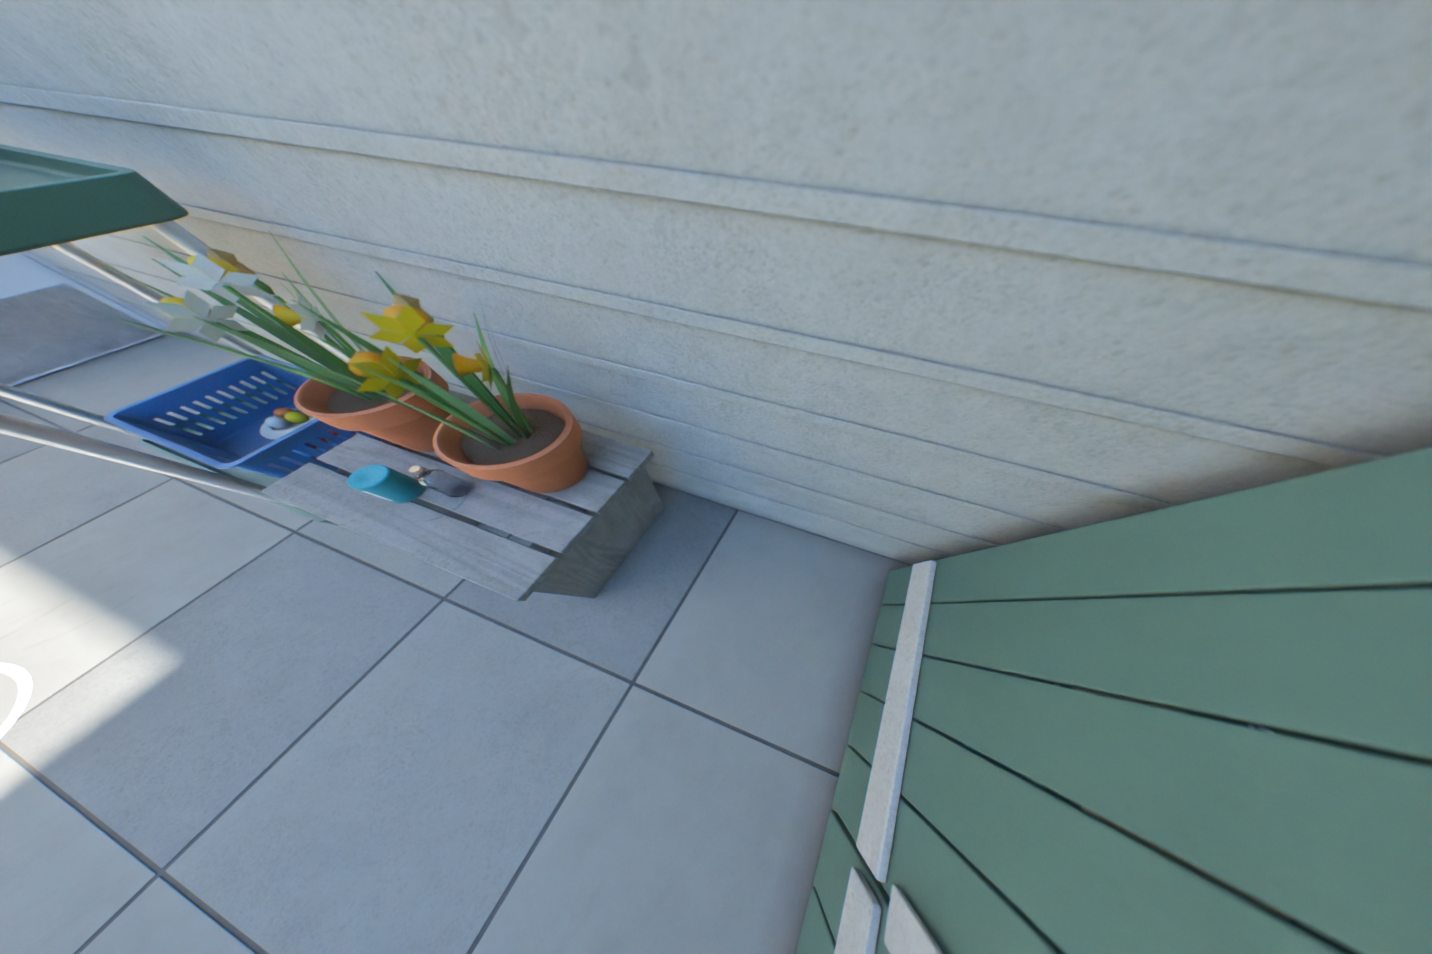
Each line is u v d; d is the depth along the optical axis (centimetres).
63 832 58.3
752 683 74.3
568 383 65.8
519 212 34.9
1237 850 20.3
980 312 28.2
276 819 59.9
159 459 52.3
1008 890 29.7
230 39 29.3
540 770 64.8
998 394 34.7
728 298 35.5
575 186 30.4
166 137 42.9
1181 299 23.0
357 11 24.4
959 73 17.9
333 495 56.6
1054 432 36.5
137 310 138.7
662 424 67.7
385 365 29.6
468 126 29.0
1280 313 22.0
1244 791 21.1
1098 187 19.8
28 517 93.8
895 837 43.5
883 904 40.3
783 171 24.3
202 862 56.7
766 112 21.8
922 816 42.2
